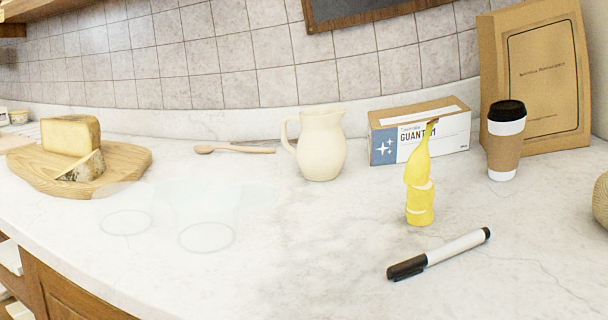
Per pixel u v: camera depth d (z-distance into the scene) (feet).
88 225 1.388
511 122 0.385
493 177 0.404
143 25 3.258
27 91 4.921
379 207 0.797
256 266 0.799
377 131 1.183
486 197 0.368
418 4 1.362
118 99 3.458
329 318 0.397
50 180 1.880
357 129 1.618
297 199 1.183
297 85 2.057
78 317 1.011
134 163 2.055
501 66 0.548
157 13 3.132
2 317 1.966
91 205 1.631
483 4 0.958
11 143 3.096
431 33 1.294
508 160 0.354
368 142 1.358
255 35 2.361
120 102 3.433
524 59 0.436
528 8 0.436
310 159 1.302
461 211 0.421
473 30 1.018
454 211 0.451
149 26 3.199
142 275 0.915
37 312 1.268
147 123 3.076
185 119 2.749
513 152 0.343
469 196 0.449
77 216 1.503
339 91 1.800
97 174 1.863
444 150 0.829
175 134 2.814
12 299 2.275
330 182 1.213
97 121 2.434
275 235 0.957
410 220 0.576
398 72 1.469
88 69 3.859
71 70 4.106
